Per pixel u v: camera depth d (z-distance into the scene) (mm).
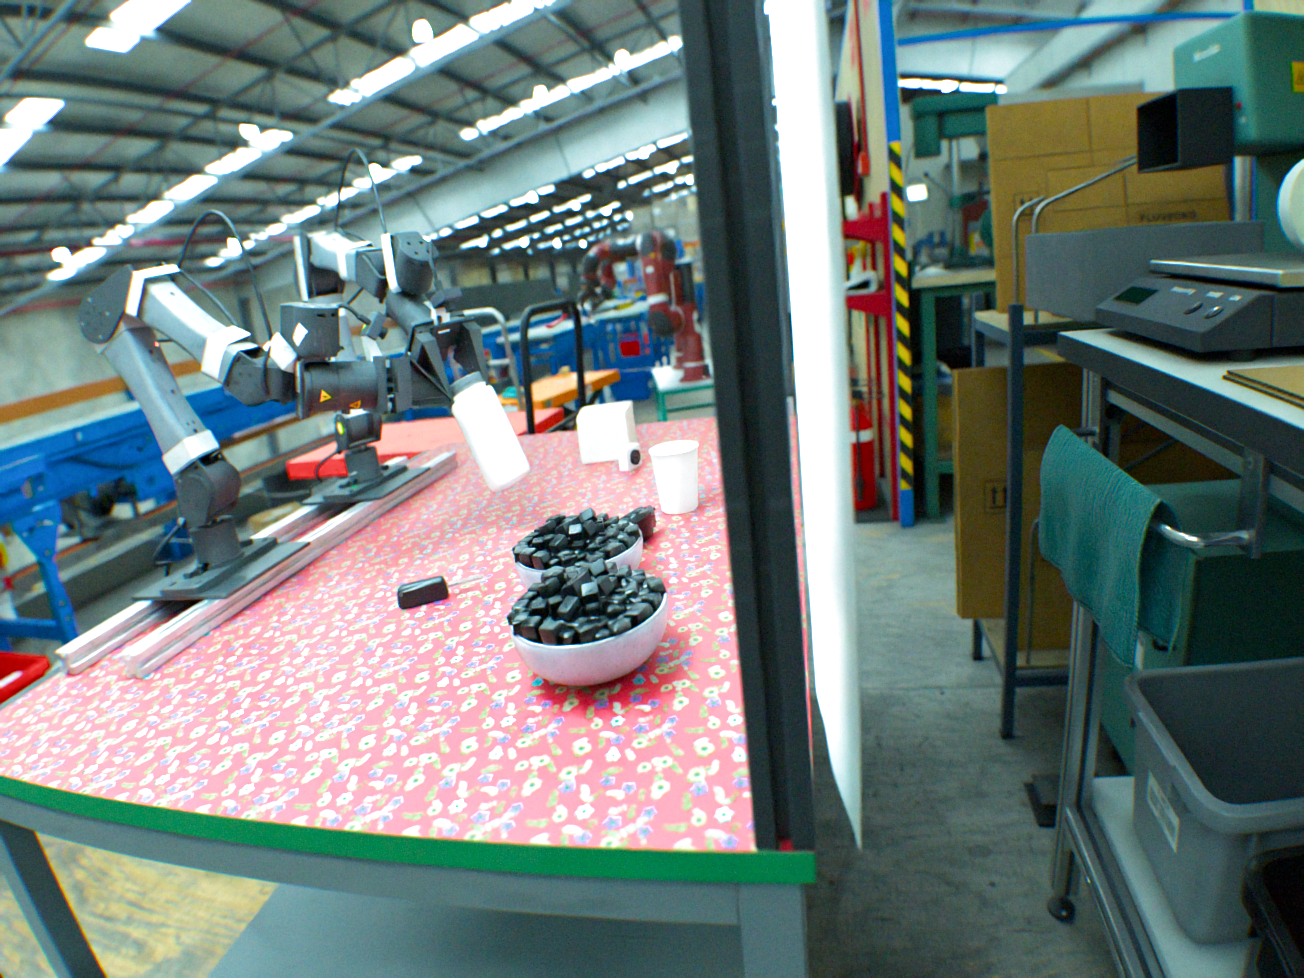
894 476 2844
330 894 1066
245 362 898
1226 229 897
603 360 10138
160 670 789
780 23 402
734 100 340
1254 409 484
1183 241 915
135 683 763
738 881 452
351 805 531
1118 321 826
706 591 811
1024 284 1540
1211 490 1242
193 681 755
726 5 322
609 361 6765
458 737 604
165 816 547
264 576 990
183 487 935
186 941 1268
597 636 610
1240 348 623
